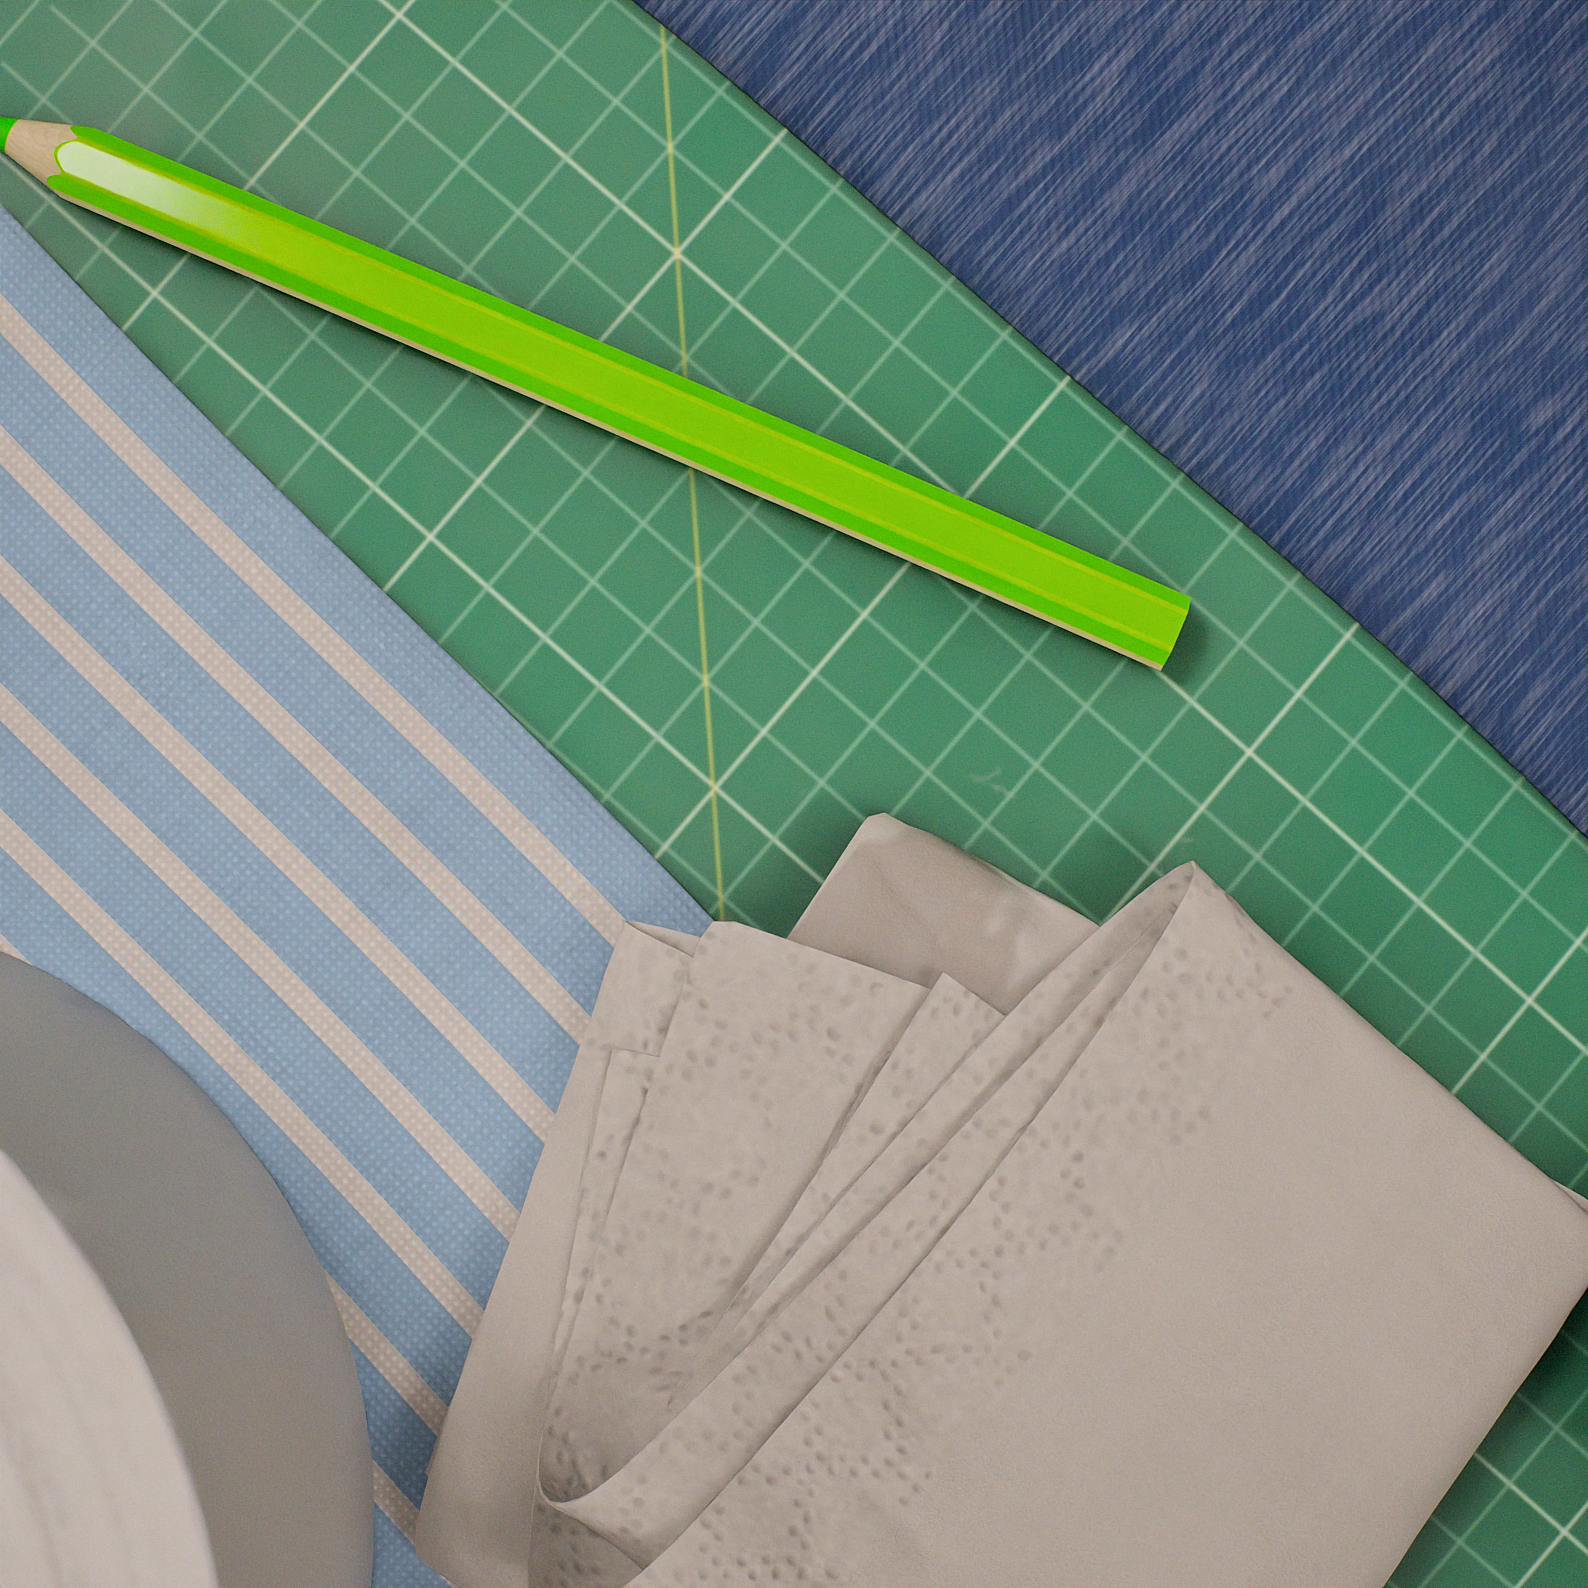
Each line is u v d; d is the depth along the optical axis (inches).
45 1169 11.90
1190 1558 14.67
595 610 15.80
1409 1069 15.07
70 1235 11.55
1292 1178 14.97
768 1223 15.17
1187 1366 14.84
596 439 15.83
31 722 15.71
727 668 15.79
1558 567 15.73
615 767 15.77
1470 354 15.77
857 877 15.28
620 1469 15.03
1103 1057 15.08
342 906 15.68
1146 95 15.81
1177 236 15.79
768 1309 14.98
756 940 15.19
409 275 15.48
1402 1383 14.83
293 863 15.68
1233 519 15.82
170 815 15.69
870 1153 15.11
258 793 15.70
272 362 15.84
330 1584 14.01
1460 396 15.76
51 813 15.69
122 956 15.67
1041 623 15.80
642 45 15.91
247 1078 15.64
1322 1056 15.02
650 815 15.76
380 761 15.70
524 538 15.81
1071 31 15.83
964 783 15.77
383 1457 15.57
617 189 15.88
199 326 15.85
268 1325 13.81
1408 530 15.73
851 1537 14.56
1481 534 15.73
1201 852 15.76
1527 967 15.74
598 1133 15.21
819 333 15.85
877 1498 14.66
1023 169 15.80
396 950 15.67
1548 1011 15.73
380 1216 15.62
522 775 15.70
